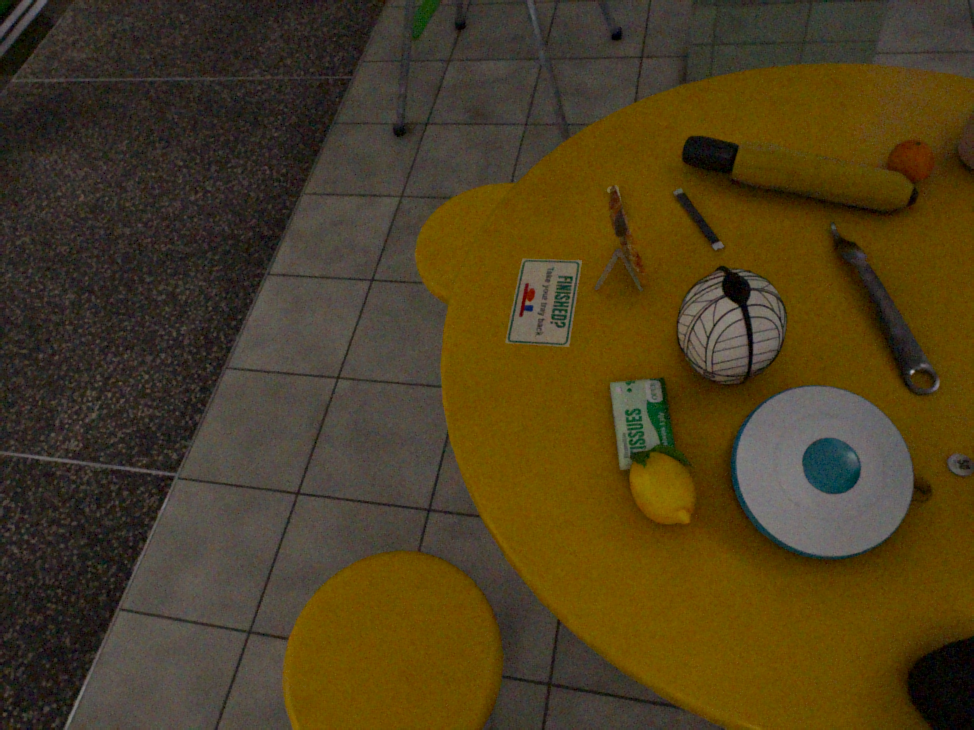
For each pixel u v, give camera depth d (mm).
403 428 1770
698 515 773
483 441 856
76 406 1950
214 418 1865
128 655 1571
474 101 2376
